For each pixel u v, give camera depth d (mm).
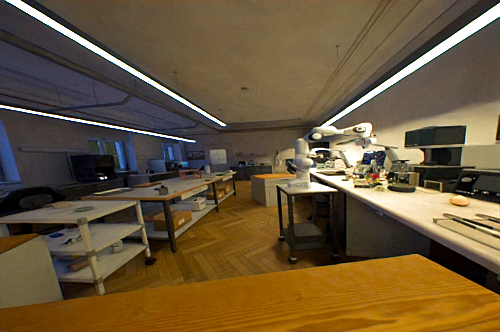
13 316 251
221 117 5064
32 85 2599
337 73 2580
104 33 1616
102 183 3077
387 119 2172
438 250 1412
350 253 1370
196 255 1467
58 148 2977
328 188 1303
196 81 2676
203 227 2065
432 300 252
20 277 745
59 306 265
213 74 2474
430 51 779
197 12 1422
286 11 1444
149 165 4919
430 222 579
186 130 6832
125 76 2440
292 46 1907
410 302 250
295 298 264
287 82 2831
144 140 4928
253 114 4848
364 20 1572
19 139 2532
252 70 2401
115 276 1234
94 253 950
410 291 269
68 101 3146
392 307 243
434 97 1518
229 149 6715
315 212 1631
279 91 3209
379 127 2350
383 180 1438
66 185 2693
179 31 1625
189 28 1592
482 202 777
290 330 216
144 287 1116
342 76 2685
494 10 562
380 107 2300
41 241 859
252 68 2347
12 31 1552
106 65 2148
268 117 5280
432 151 1307
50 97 2899
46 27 1521
